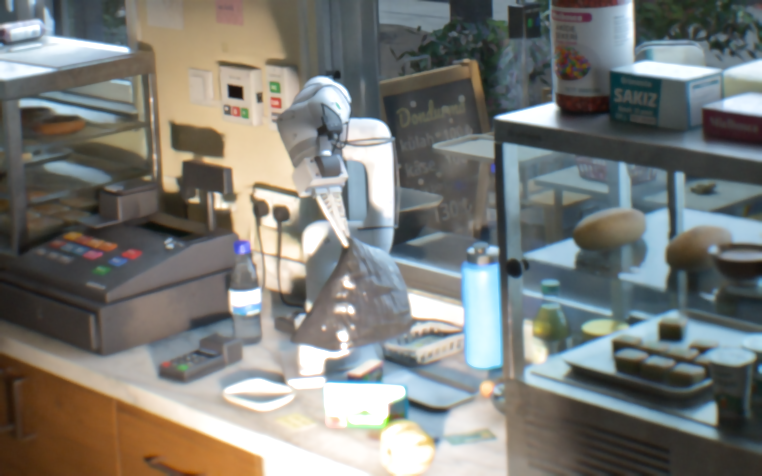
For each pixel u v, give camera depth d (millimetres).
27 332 3968
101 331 3769
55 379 3856
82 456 3815
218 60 4265
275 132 4141
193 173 4045
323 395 3489
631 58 2937
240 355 3703
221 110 4281
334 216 3295
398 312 3284
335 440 3259
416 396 3447
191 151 4391
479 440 3221
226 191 3970
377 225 3548
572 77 2918
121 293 3813
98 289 3816
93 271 3904
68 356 3794
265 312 4026
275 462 3383
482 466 3108
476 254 3563
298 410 3416
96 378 3689
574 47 2909
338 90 3429
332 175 3307
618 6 2900
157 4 4415
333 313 3234
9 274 4046
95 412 3755
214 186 3993
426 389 3482
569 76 2922
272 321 3959
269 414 3403
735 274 2731
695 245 2838
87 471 3808
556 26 2933
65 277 3914
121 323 3799
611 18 2896
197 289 3928
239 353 3700
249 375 3622
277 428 3331
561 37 2924
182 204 4446
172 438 3558
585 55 2903
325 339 3231
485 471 3086
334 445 3235
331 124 3293
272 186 4162
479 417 3335
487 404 3398
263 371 3642
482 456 3152
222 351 3672
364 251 3274
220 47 4253
